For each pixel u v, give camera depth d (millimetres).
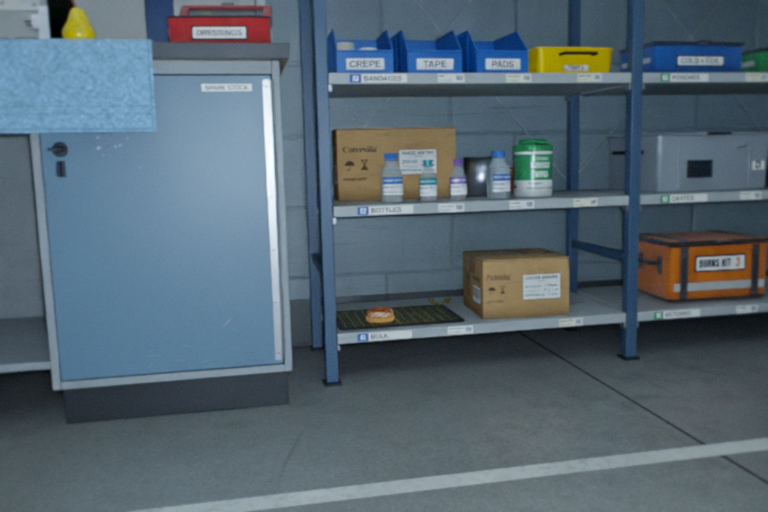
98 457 1460
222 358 1653
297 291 2271
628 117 1975
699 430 1522
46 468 1413
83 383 1598
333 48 1871
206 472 1377
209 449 1487
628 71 1963
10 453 1492
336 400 1769
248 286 1644
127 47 1480
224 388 1714
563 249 2436
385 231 2305
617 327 2436
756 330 2349
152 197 1577
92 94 1476
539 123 2362
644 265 2261
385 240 2309
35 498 1287
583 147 2404
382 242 2307
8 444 1541
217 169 1598
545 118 2364
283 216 1640
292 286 2266
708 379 1859
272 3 2145
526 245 2407
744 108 2478
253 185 1618
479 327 1950
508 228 2387
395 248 2319
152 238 1588
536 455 1416
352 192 2060
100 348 1596
